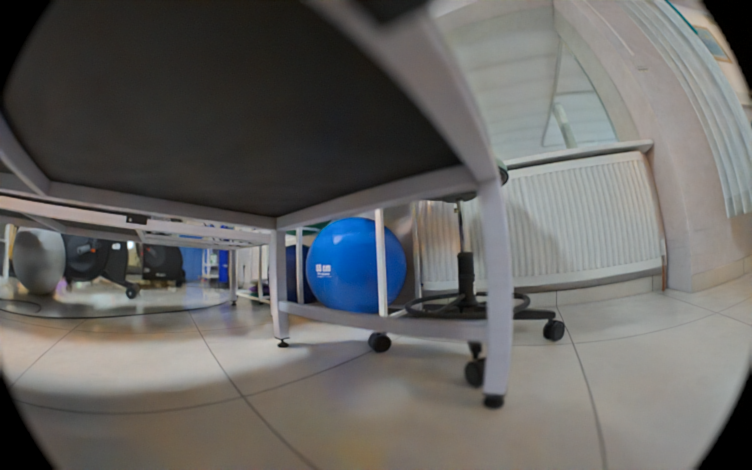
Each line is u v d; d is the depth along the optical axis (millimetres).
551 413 213
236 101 182
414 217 1228
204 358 468
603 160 675
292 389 396
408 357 585
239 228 3031
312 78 173
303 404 342
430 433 251
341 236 1012
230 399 309
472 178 357
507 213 972
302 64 154
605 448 85
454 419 278
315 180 426
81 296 590
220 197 464
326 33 125
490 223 334
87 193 225
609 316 500
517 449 168
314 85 182
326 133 269
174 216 440
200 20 80
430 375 459
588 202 732
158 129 180
